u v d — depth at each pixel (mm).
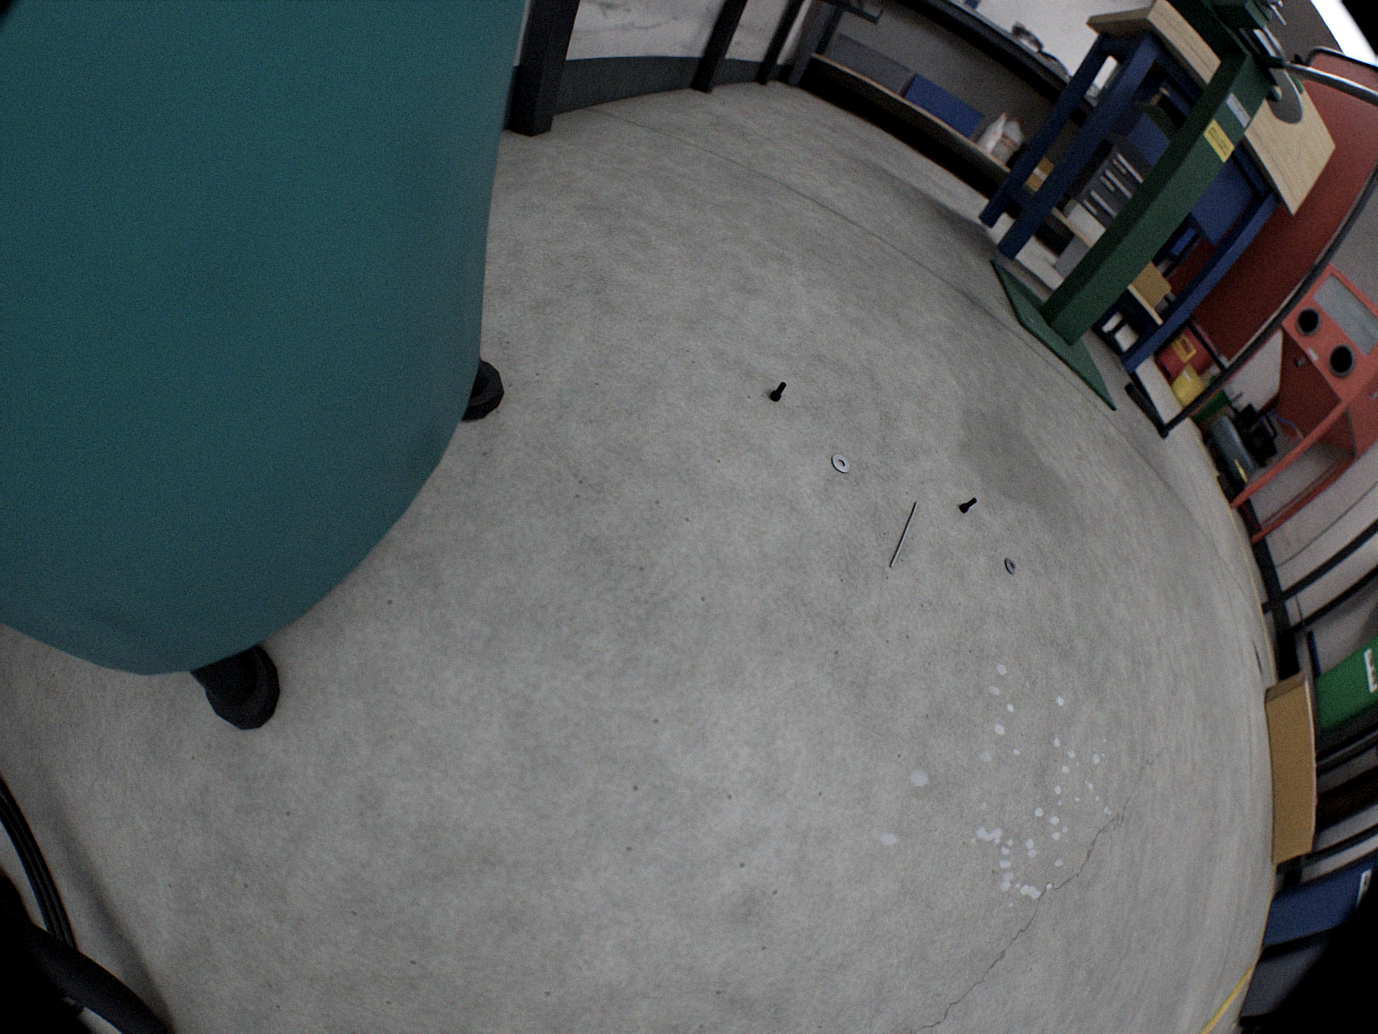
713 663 229
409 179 78
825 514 307
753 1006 123
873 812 200
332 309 77
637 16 589
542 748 183
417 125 69
